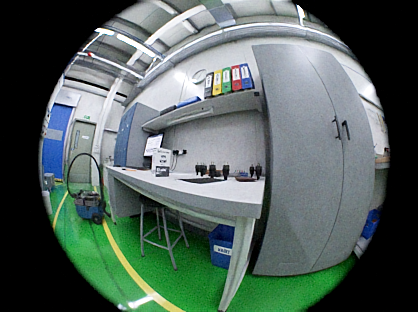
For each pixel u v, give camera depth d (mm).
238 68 698
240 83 684
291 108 462
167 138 1517
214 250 633
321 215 336
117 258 384
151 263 520
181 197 257
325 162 363
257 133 954
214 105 920
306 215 384
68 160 1158
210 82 811
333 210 298
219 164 1107
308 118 415
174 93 1586
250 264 615
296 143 450
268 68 517
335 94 291
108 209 1147
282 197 463
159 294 230
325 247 255
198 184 340
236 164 1027
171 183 359
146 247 708
